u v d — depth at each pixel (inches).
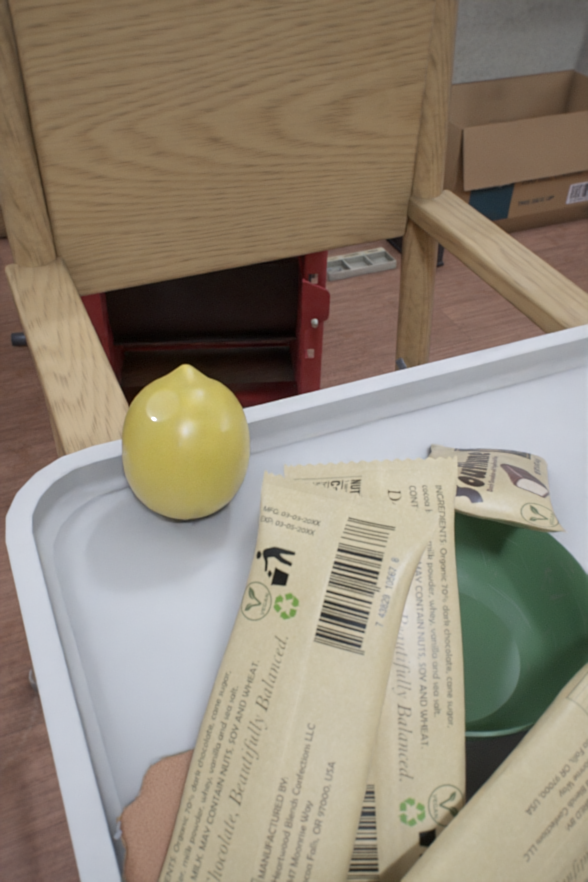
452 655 10.73
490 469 13.34
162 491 14.75
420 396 19.03
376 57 25.16
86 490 16.57
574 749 10.46
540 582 13.93
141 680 13.36
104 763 12.24
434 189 28.74
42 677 12.56
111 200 24.59
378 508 10.67
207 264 27.28
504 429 18.46
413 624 10.78
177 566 15.21
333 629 10.25
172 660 13.66
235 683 10.48
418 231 29.57
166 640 13.96
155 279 26.85
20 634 50.12
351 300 80.84
